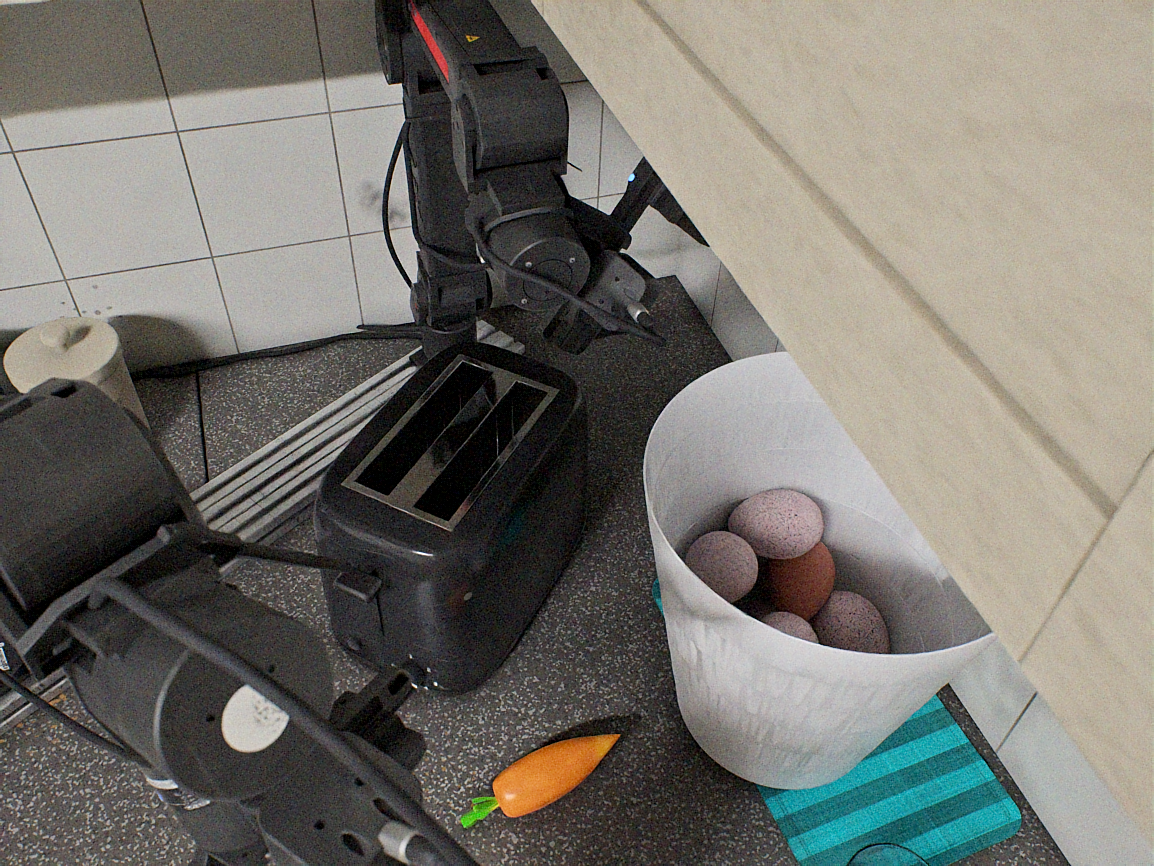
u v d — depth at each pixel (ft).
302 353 3.938
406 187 3.655
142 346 3.760
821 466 2.771
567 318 2.659
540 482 2.734
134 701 1.040
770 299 1.282
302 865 1.120
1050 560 0.875
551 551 3.007
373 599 2.635
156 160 3.294
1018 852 2.616
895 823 2.646
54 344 3.164
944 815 2.666
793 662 2.033
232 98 3.234
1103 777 0.867
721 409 2.601
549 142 2.206
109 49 3.017
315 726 0.945
